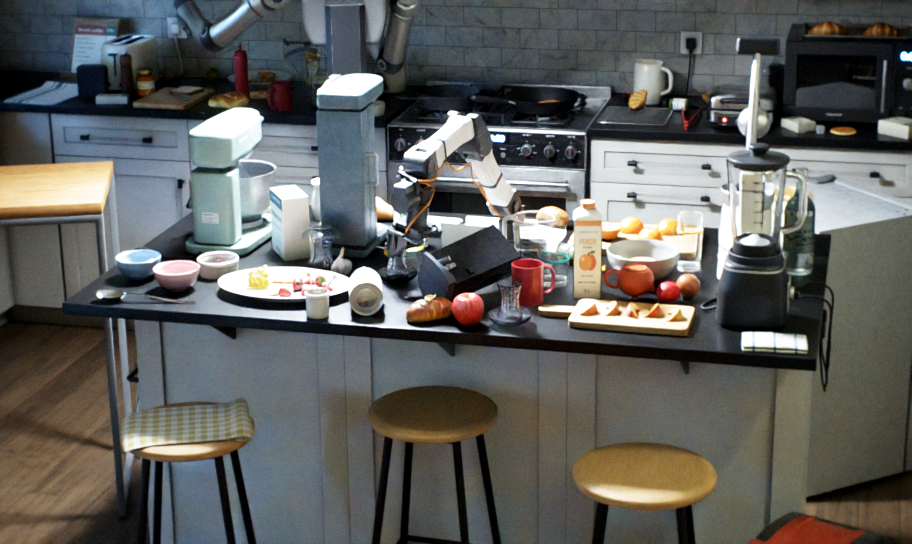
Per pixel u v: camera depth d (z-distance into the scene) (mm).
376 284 4147
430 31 6738
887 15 6268
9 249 6830
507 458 4501
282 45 6916
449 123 4378
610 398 4375
